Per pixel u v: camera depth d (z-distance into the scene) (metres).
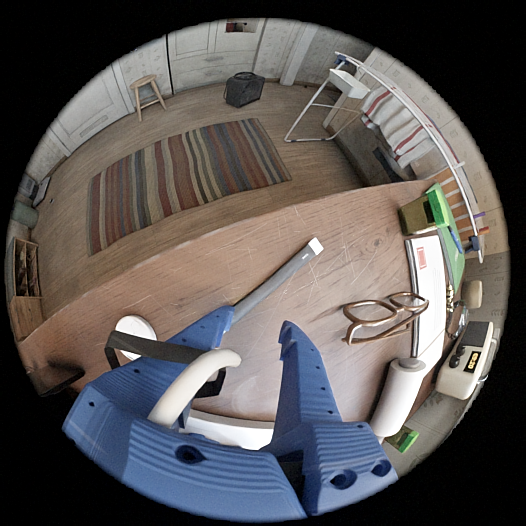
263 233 0.147
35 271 0.636
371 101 0.409
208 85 1.119
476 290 0.162
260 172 1.071
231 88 0.914
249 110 1.136
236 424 0.116
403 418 0.103
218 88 1.129
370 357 0.154
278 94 1.223
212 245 0.140
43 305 0.680
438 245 0.180
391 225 0.174
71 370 0.091
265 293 0.136
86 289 0.823
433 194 0.112
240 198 1.042
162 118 1.010
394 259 0.170
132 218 0.916
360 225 0.165
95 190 0.871
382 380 0.156
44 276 0.713
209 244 0.140
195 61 0.691
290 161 1.126
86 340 0.110
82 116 0.515
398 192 0.186
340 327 0.151
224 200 1.026
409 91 0.307
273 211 0.151
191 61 0.673
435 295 0.168
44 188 0.675
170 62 0.577
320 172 1.158
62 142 0.551
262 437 0.114
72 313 0.109
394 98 0.287
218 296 0.137
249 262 0.143
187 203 0.980
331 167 1.183
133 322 0.116
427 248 0.171
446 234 0.194
